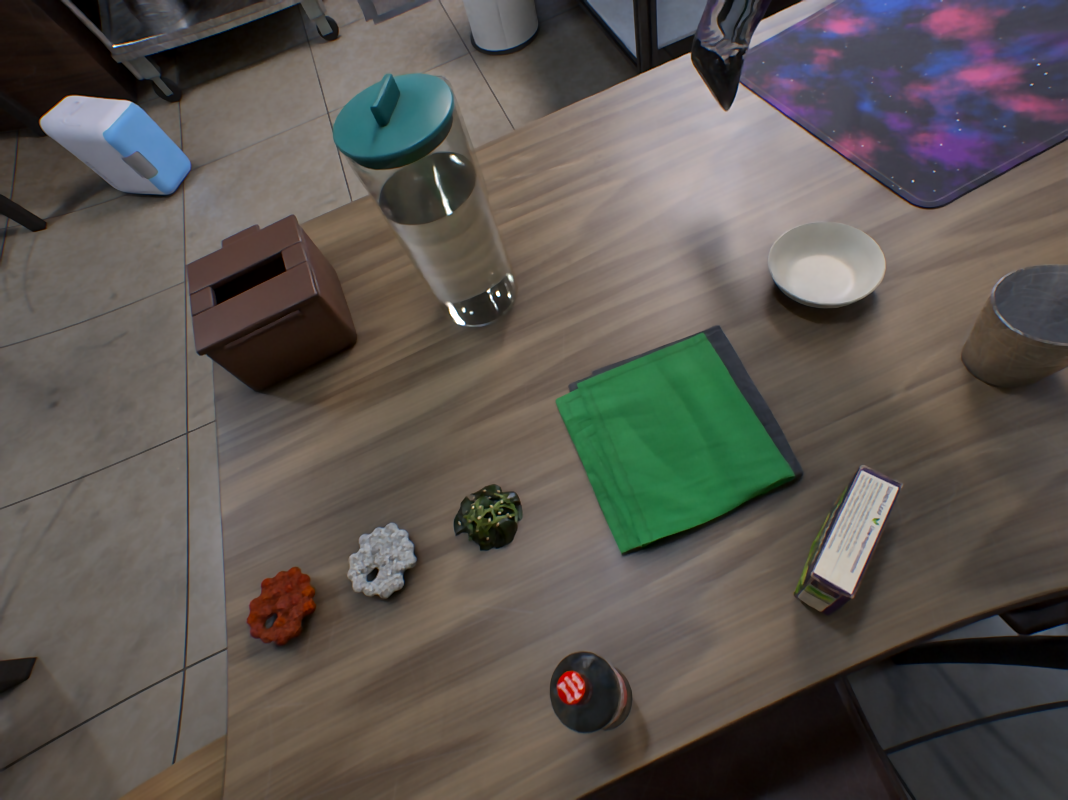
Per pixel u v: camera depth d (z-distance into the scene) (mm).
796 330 533
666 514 461
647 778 596
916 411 474
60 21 2330
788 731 593
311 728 443
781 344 529
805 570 407
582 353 566
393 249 696
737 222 611
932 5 715
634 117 731
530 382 561
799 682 396
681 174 663
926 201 575
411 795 408
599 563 462
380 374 603
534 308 607
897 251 554
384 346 622
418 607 473
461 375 582
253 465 577
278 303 556
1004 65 642
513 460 522
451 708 430
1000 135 597
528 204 689
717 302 565
